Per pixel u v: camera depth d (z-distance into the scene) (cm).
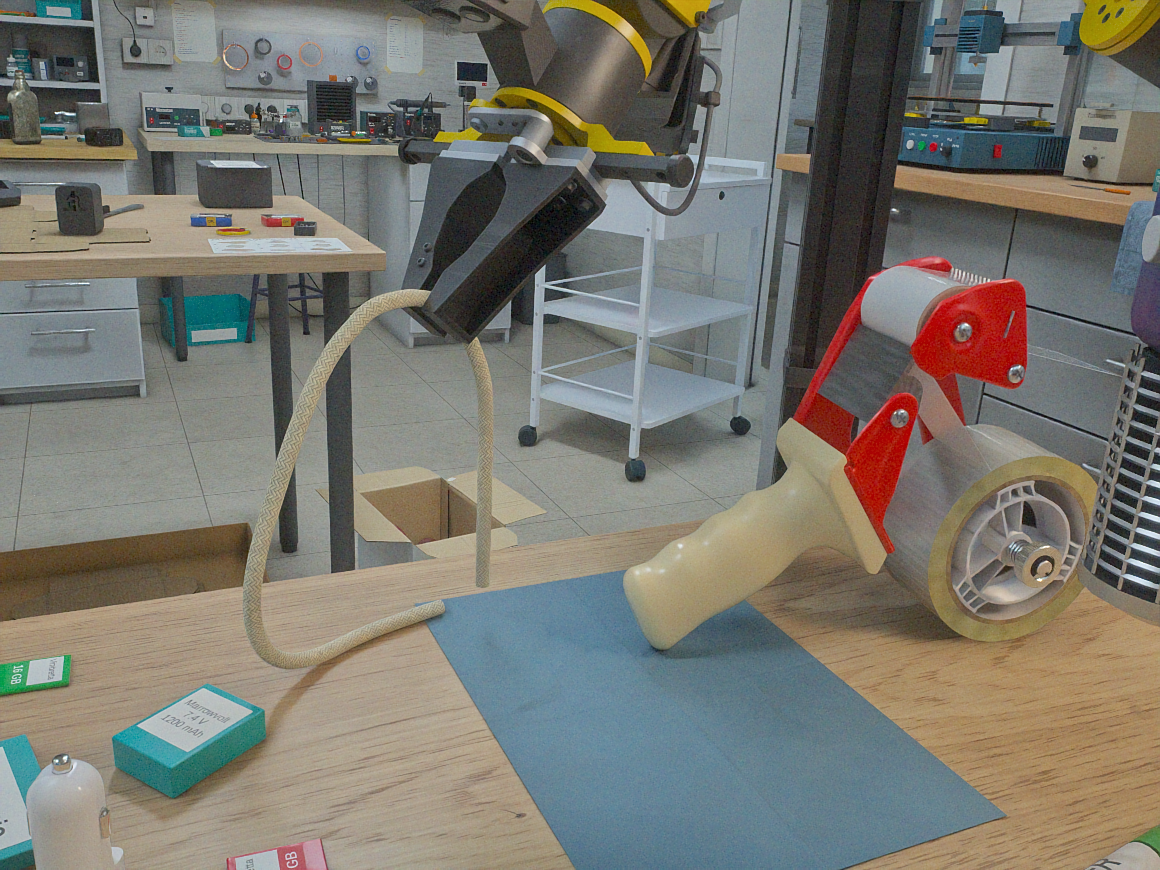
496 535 179.2
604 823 38.3
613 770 41.3
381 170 406.1
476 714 44.5
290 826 37.4
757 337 363.4
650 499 263.3
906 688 48.3
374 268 150.5
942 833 38.7
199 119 369.6
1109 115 172.4
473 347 46.5
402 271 391.9
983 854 37.9
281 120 368.5
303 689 45.7
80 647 48.0
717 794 40.2
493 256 44.5
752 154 337.8
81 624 49.9
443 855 36.4
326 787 39.5
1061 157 189.7
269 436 293.2
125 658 47.3
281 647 48.9
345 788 39.5
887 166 75.9
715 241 343.1
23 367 302.1
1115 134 171.7
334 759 41.2
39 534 226.2
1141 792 41.8
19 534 225.7
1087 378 154.0
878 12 72.8
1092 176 176.4
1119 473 27.9
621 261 407.3
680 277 367.2
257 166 184.6
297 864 35.3
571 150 43.7
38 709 43.3
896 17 73.5
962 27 196.4
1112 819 40.1
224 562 217.2
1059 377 158.5
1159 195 27.2
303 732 42.7
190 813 37.8
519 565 58.3
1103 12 57.0
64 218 147.5
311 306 435.0
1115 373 149.7
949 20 211.2
